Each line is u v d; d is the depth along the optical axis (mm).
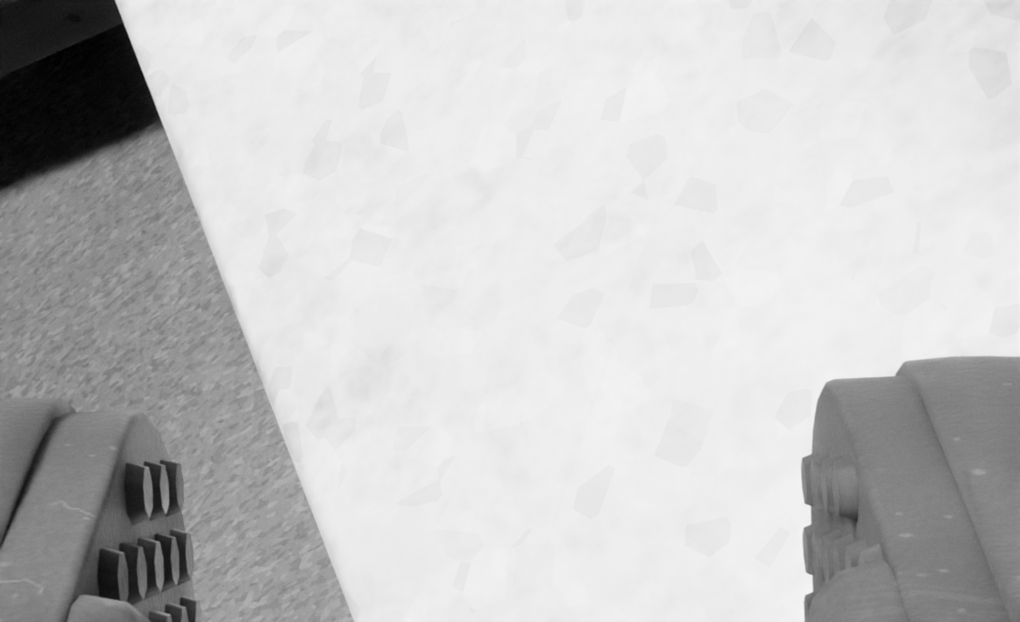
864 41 230
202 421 1663
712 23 242
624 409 230
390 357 251
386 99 266
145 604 114
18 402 115
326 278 261
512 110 254
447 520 238
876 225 221
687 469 223
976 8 223
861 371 216
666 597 219
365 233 260
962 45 223
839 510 107
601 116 246
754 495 218
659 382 229
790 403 219
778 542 214
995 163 216
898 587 96
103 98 1865
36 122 1904
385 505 243
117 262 1781
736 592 215
